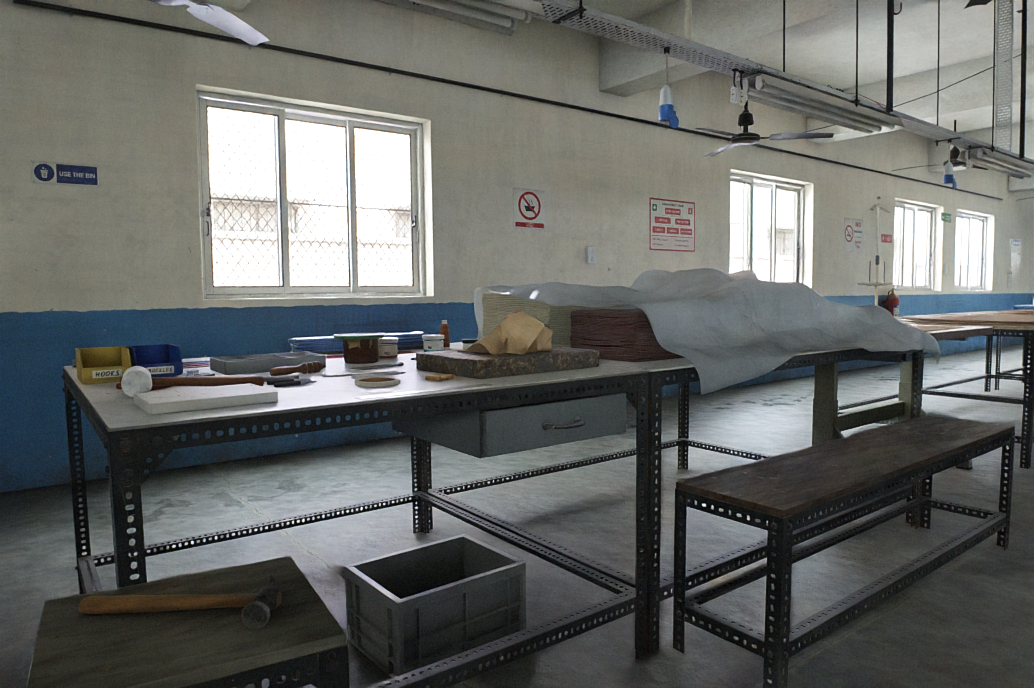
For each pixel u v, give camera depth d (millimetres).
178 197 3768
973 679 1644
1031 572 2264
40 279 3404
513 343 1719
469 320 4960
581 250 5565
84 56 3457
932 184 9341
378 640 1766
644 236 5994
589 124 5542
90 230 3524
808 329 2366
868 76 6601
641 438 1748
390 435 4633
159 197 3711
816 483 1764
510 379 1588
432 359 1748
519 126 5128
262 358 1865
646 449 1762
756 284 2254
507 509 3060
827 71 6458
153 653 832
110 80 3535
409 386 1485
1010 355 9818
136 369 1368
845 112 3275
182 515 3001
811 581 2245
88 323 3543
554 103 5281
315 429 1236
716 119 6499
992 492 3182
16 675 1702
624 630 1941
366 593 1805
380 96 4451
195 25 3764
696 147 6346
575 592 2196
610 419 1679
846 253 8074
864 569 2332
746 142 4955
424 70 4630
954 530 2689
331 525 2864
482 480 2914
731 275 3024
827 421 3263
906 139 8859
